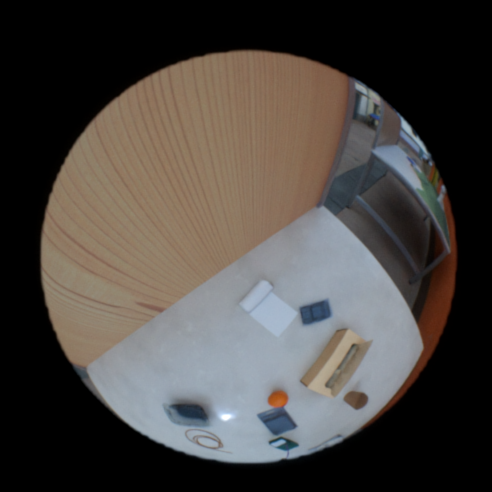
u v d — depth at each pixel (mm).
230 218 442
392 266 1356
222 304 588
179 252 406
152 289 434
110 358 450
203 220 381
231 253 593
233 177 336
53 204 70
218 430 343
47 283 97
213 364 491
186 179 267
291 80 166
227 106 186
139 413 319
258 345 522
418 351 371
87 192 137
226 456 212
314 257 659
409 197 1949
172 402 399
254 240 633
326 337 519
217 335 539
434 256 1089
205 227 404
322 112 287
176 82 96
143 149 167
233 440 310
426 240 1508
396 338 464
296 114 266
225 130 229
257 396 432
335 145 454
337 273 626
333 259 653
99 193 159
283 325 547
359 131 3442
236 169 322
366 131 3715
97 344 377
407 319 493
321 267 639
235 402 420
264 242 693
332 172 586
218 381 461
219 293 606
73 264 177
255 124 248
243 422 371
